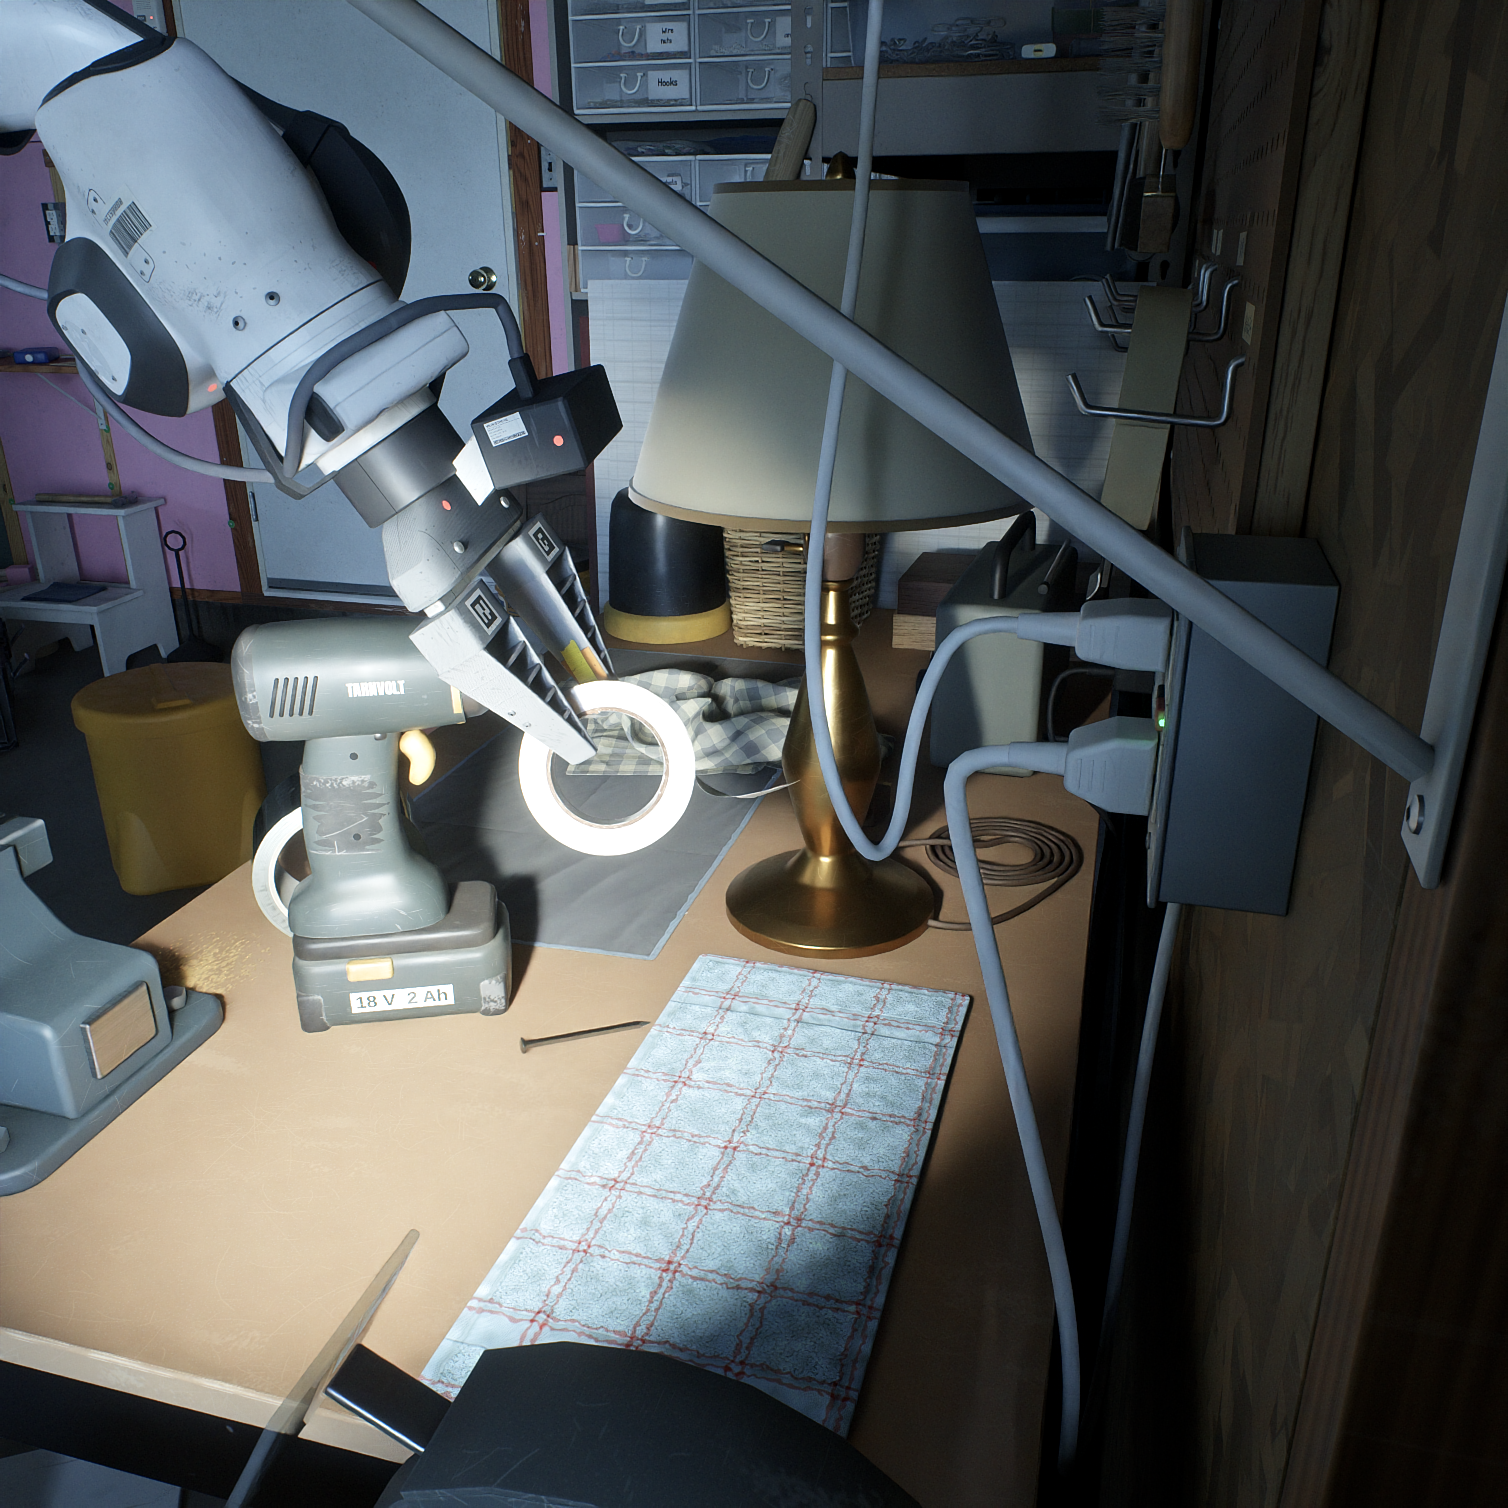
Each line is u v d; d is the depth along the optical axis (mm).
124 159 527
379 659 697
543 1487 269
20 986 675
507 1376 302
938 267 684
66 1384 599
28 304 4027
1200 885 431
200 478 4089
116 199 535
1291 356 457
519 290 3603
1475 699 228
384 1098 706
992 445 242
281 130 658
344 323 561
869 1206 619
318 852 742
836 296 671
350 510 3984
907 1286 578
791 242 674
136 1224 618
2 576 4296
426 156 3525
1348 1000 317
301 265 555
